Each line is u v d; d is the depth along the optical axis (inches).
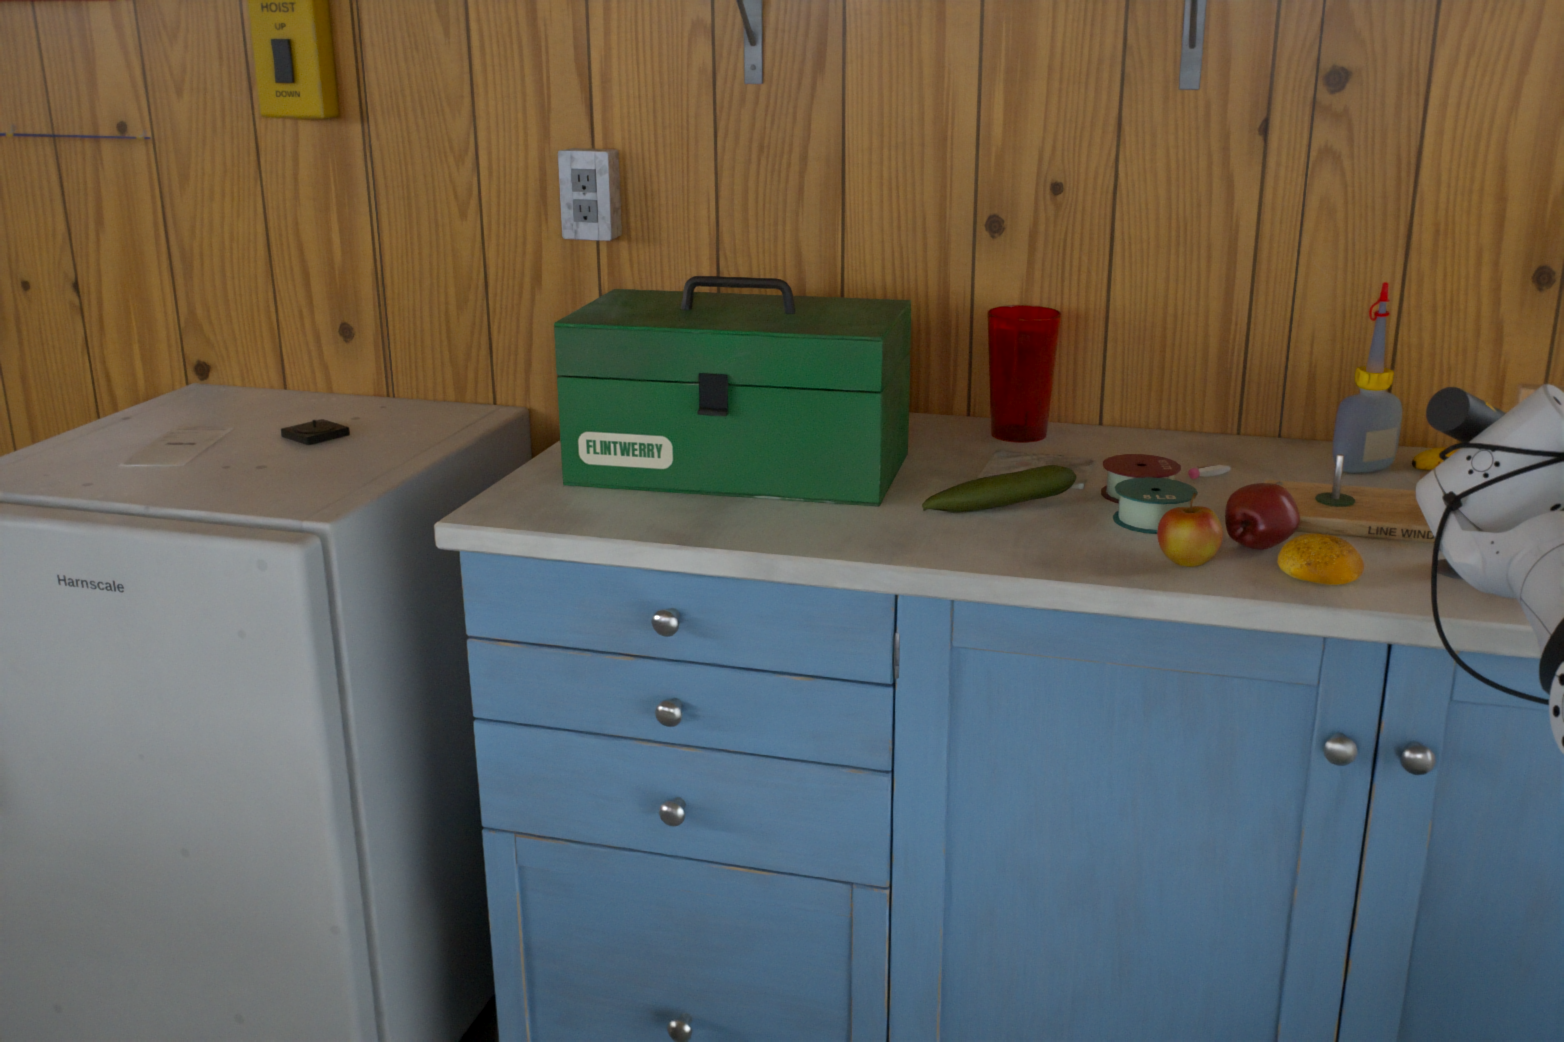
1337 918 59.08
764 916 66.68
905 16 73.37
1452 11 67.02
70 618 69.57
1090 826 61.00
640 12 76.79
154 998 75.99
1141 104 71.74
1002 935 63.72
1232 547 60.36
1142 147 72.34
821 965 66.69
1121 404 76.52
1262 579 57.14
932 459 71.62
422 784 77.22
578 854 68.01
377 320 86.48
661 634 61.93
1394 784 56.74
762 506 65.36
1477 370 71.47
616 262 81.43
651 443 66.61
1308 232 71.55
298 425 80.27
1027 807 61.49
